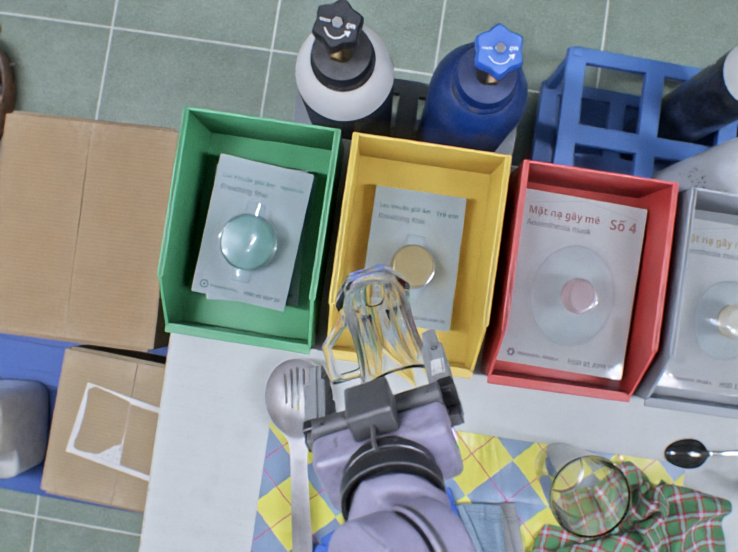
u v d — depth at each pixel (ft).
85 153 4.830
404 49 6.133
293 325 3.121
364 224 3.130
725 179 3.959
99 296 4.809
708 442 3.121
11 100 6.024
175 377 3.130
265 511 3.114
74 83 6.130
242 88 6.127
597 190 3.086
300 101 4.745
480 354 3.131
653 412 3.125
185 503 3.118
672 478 3.115
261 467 3.121
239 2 6.143
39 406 5.466
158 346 4.958
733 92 4.030
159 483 3.120
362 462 1.591
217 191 2.921
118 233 4.821
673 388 3.114
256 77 6.129
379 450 1.617
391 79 3.495
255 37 6.136
